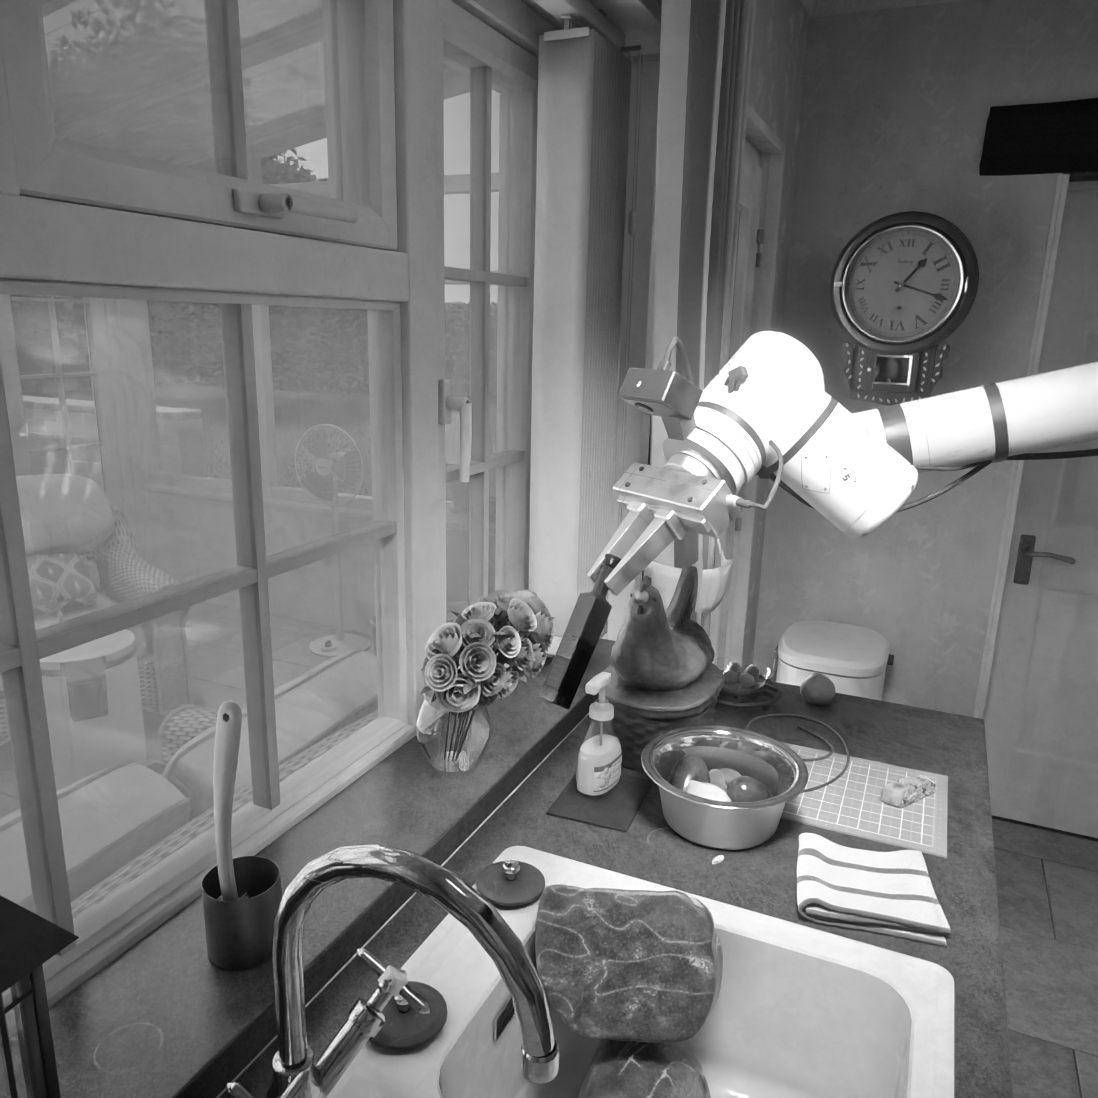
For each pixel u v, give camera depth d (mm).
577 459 1419
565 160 1326
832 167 2486
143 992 779
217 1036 733
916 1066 760
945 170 2374
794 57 2315
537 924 884
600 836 1104
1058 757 2758
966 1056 781
